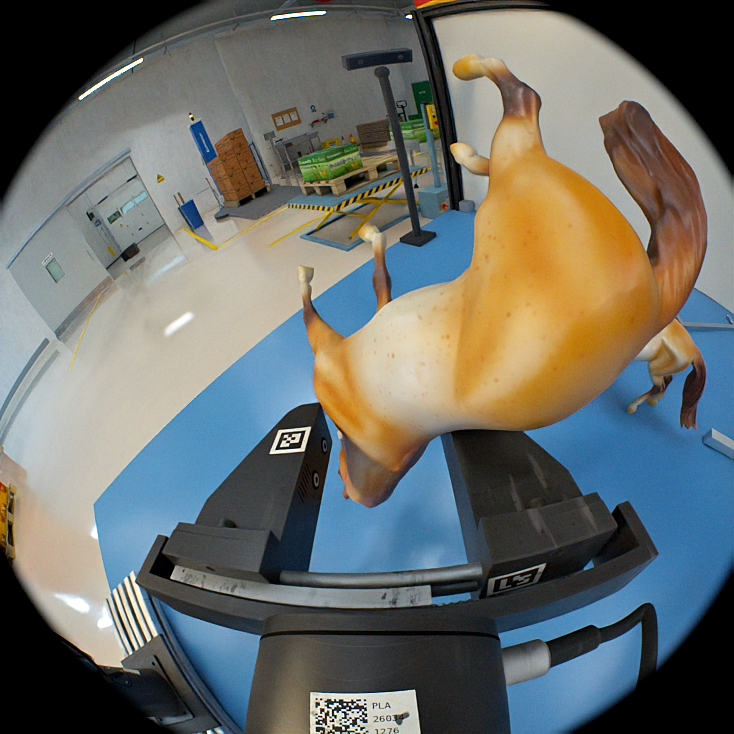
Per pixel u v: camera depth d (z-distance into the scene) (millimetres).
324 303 520
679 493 175
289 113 6348
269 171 7064
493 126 449
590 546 51
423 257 546
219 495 87
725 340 241
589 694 87
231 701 143
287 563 70
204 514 80
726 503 130
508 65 305
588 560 56
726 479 146
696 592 94
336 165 1906
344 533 262
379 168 2353
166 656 153
